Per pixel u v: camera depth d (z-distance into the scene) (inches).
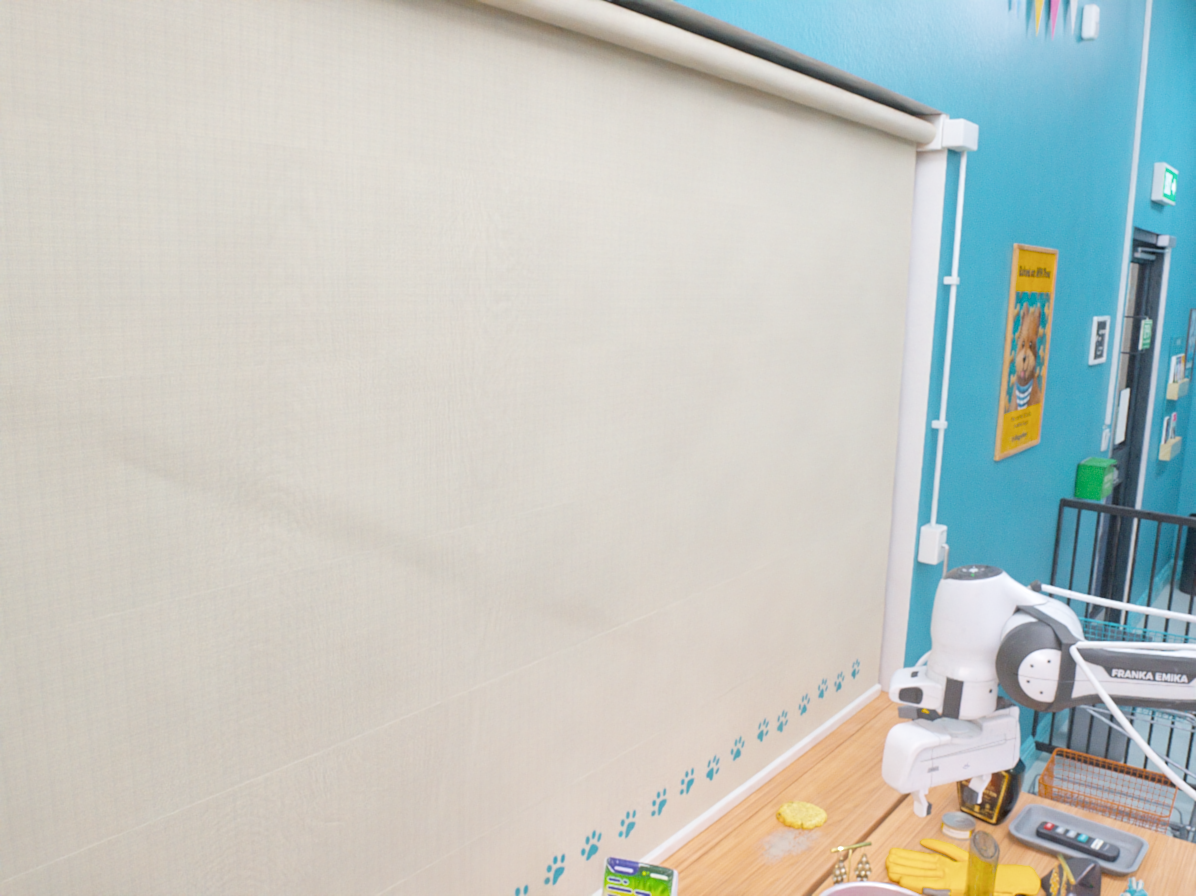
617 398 60.81
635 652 65.72
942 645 48.85
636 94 58.64
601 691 63.26
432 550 50.23
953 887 67.27
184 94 37.19
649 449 64.19
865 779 83.95
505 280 52.03
